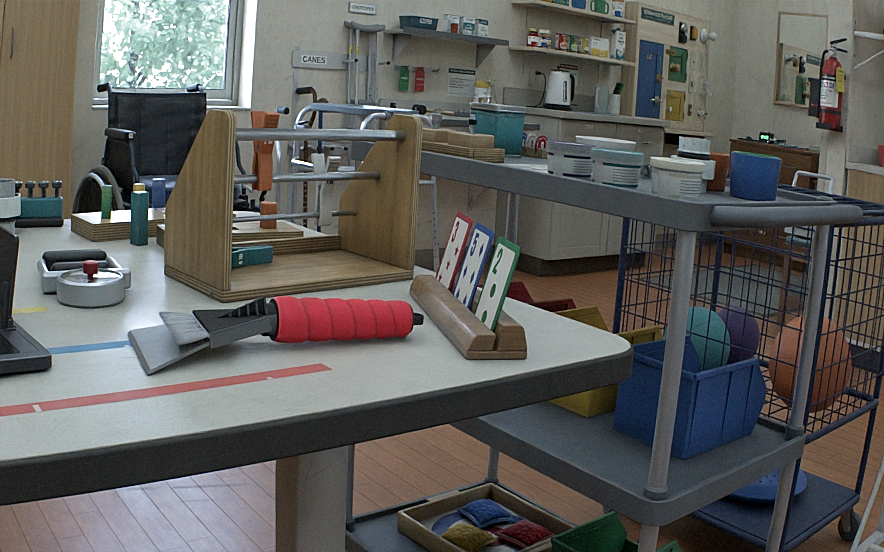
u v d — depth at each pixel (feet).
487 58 17.544
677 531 7.291
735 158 4.349
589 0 19.127
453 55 16.991
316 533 3.766
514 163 5.103
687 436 4.287
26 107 10.583
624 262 7.268
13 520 6.245
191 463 1.946
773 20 22.110
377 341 2.792
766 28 22.316
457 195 17.645
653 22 20.001
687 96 21.264
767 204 3.856
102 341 2.513
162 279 3.341
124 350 2.456
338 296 3.321
